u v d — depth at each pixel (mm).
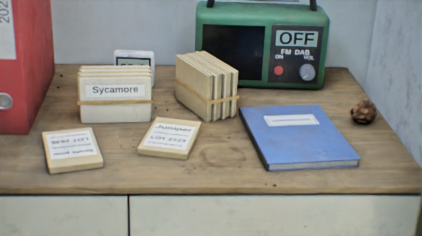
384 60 1309
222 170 973
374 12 1371
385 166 1004
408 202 968
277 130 1075
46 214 937
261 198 949
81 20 1338
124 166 973
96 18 1338
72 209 936
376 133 1111
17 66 1006
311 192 943
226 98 1120
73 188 915
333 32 1383
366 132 1113
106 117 1103
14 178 929
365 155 1035
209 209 951
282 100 1228
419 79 1130
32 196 924
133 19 1344
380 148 1059
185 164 986
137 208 942
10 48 994
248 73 1257
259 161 1003
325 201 958
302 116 1129
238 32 1223
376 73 1357
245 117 1117
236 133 1091
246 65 1250
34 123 1097
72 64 1364
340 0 1355
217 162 995
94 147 999
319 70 1257
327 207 962
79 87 1081
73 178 935
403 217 979
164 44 1370
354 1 1358
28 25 1049
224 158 1008
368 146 1064
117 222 950
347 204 963
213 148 1037
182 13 1345
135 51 1241
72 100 1191
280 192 939
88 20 1339
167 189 925
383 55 1315
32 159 982
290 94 1257
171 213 949
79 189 916
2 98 1033
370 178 968
